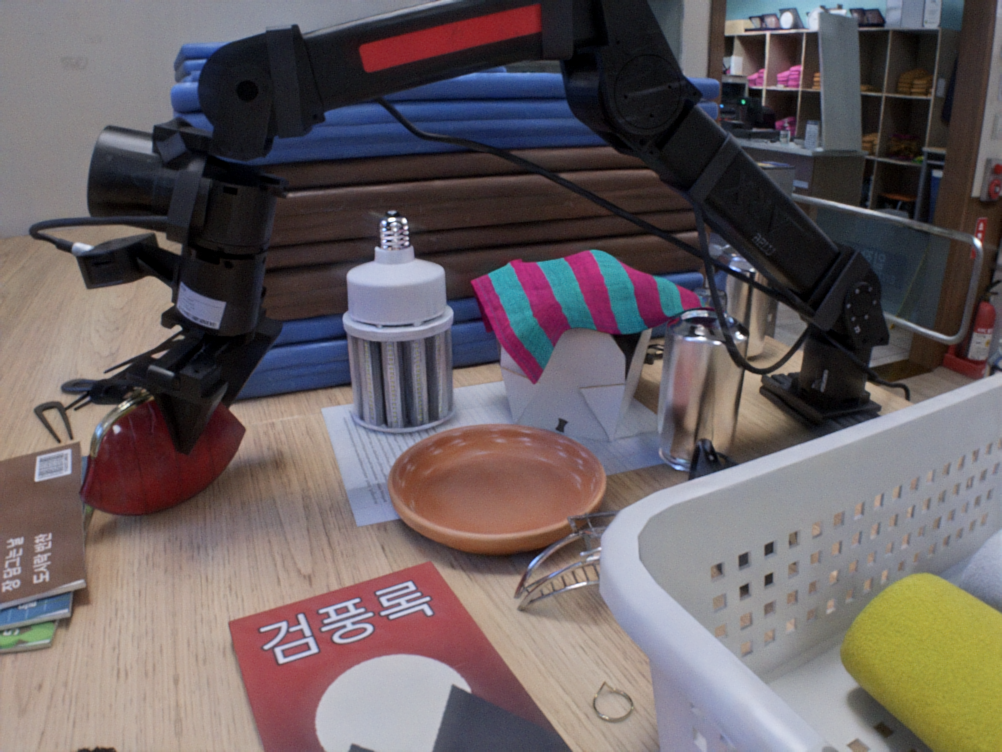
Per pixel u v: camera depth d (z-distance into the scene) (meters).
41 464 0.537
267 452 0.598
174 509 0.514
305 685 0.340
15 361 0.803
